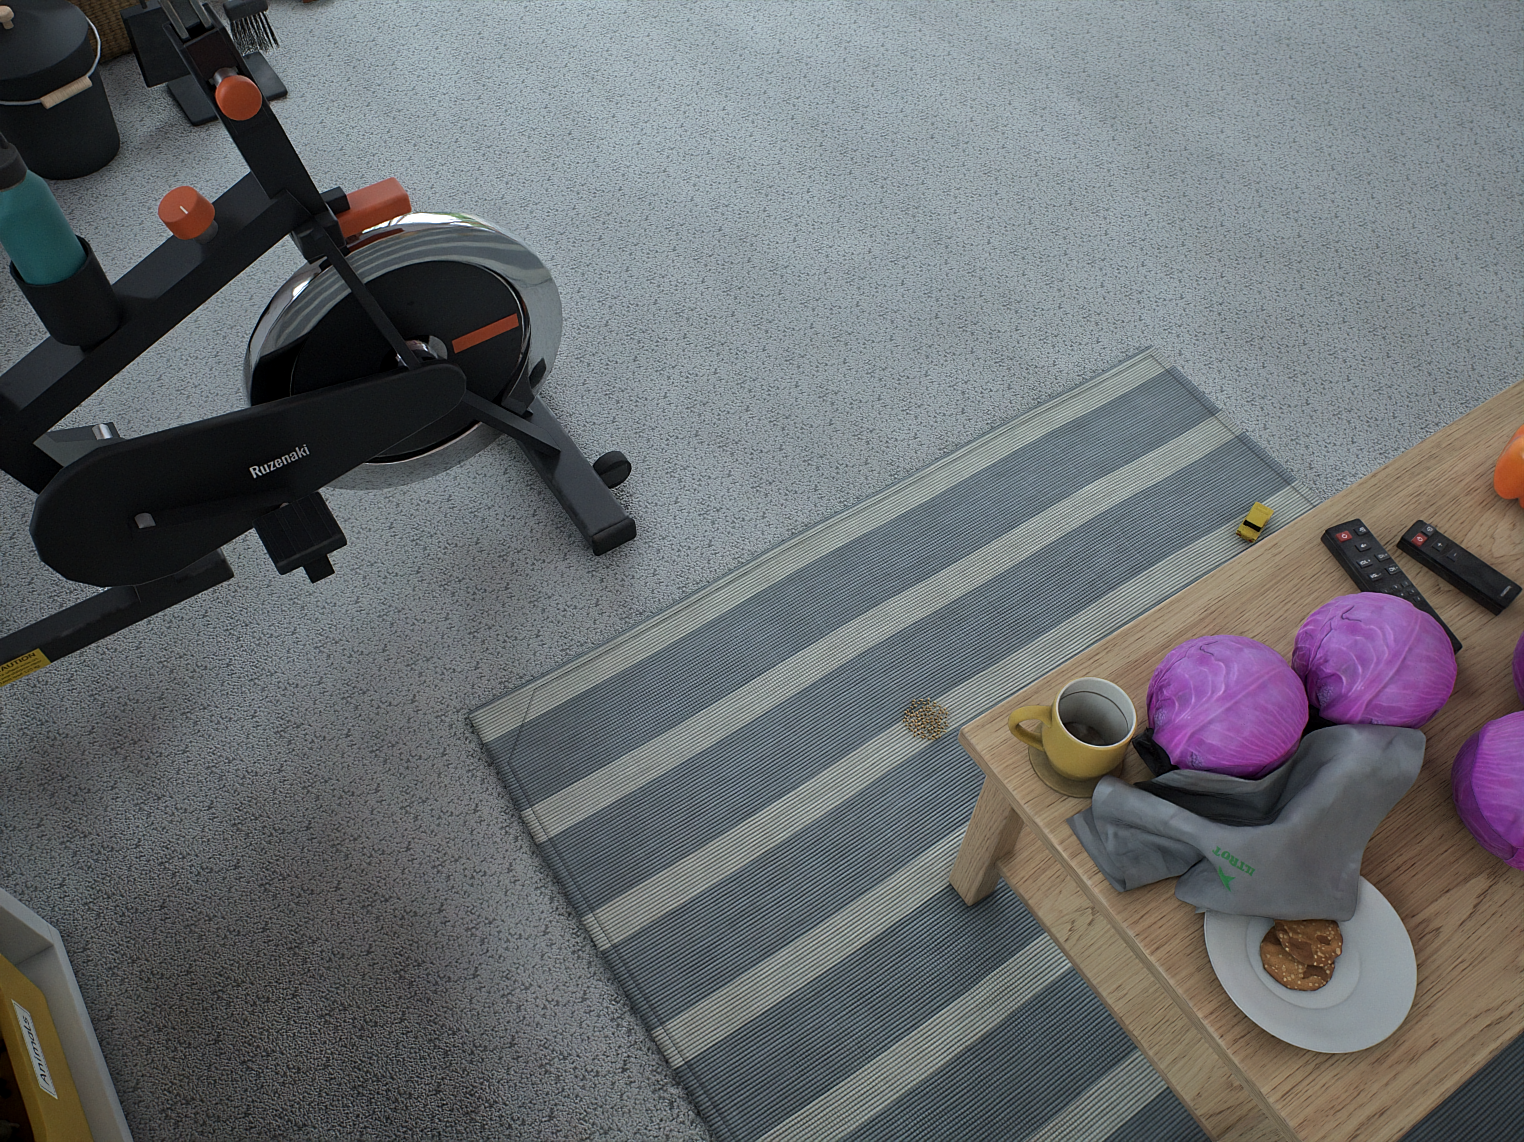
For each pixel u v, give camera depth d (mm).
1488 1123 1503
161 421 2107
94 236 2357
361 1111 1509
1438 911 1222
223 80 1289
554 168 2473
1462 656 1382
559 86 2618
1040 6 2788
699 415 2121
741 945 1617
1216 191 2447
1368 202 2431
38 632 1749
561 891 1662
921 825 1709
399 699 1819
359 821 1714
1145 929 1211
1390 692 1224
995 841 1467
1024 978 1596
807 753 1768
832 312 2258
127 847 1692
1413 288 2301
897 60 2675
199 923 1635
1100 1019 1568
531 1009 1577
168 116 2556
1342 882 1193
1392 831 1268
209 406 2126
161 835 1702
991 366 2187
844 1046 1548
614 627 1888
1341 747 1229
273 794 1736
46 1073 1397
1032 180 2462
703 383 2161
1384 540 1468
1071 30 2739
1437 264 2336
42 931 1563
